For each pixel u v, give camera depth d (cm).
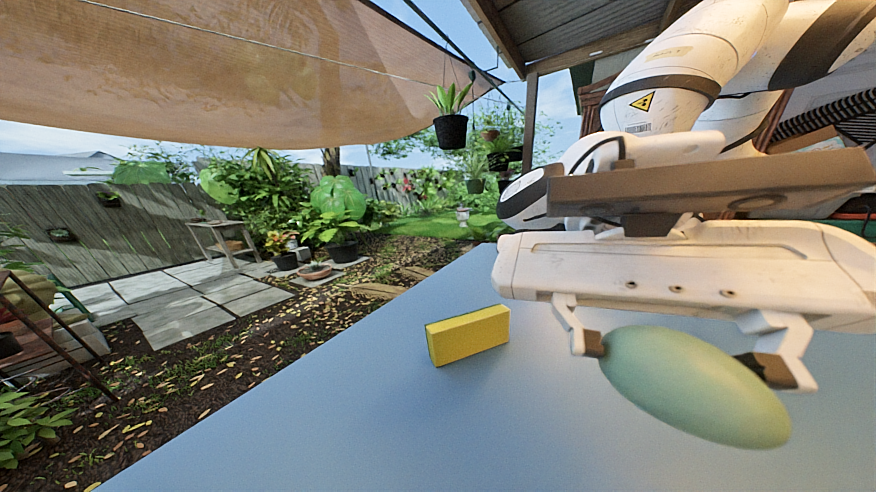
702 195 11.7
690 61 23.8
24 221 224.7
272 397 32.4
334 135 251.1
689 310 14.9
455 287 63.7
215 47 108.3
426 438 25.9
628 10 153.5
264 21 101.5
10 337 86.3
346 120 212.3
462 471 22.7
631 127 29.1
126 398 104.6
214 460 25.0
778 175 10.7
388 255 303.9
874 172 9.6
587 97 163.8
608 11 153.4
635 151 14.8
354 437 26.5
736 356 12.1
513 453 24.0
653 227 15.2
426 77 171.4
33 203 227.0
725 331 40.1
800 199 11.1
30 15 82.2
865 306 10.7
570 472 22.1
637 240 16.8
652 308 15.6
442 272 75.3
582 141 27.4
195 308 187.4
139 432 88.6
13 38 89.4
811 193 10.5
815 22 24.9
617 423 26.3
